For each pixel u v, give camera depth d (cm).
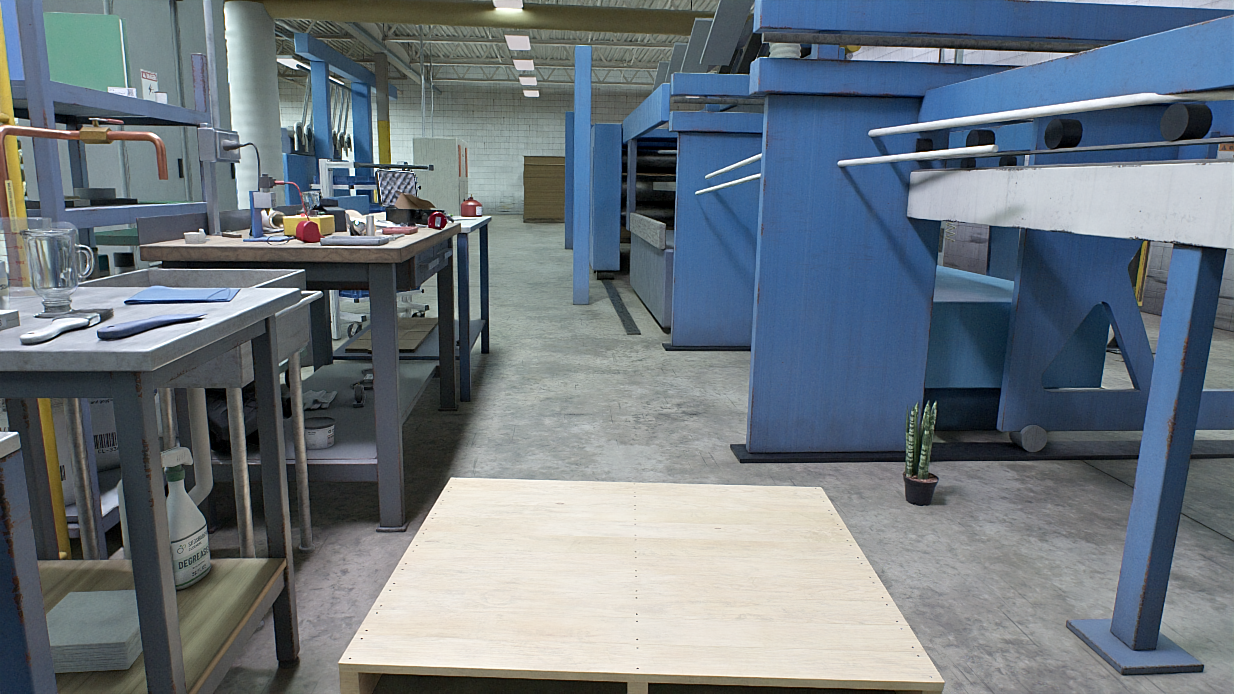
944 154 231.2
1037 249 300.1
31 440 157.2
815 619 171.8
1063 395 313.1
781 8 273.2
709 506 231.9
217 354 132.9
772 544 207.8
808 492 243.7
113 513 218.2
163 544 112.8
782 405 305.1
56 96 192.2
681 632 166.0
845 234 293.0
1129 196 178.5
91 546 177.8
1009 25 279.4
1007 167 229.0
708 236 498.5
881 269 296.6
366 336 416.7
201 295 144.9
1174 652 177.6
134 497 109.3
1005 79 230.0
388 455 234.1
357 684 154.3
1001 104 232.1
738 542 208.6
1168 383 168.1
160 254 213.7
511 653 157.6
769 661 156.2
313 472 234.4
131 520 109.9
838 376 304.2
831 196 289.7
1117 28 282.1
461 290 370.6
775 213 289.7
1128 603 179.6
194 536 152.3
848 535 213.8
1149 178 172.4
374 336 226.6
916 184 285.1
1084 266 302.7
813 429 307.9
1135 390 316.3
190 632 137.0
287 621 168.2
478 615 171.3
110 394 106.9
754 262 503.9
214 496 237.5
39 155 189.7
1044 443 314.1
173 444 216.1
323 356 357.1
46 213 192.5
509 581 186.2
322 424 246.1
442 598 178.0
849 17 275.3
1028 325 306.1
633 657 156.9
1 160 158.9
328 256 216.7
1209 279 160.9
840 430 308.8
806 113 283.0
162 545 112.5
